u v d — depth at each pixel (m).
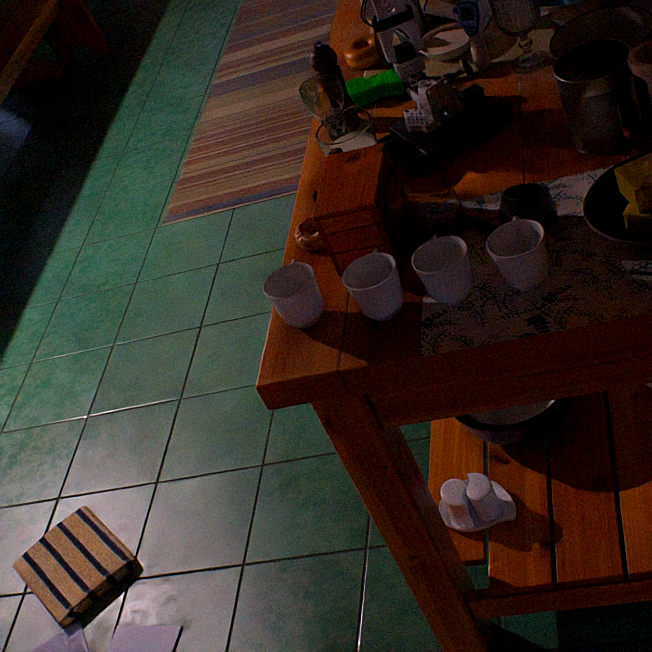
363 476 1.824
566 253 1.601
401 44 1.922
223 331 3.323
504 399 1.680
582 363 1.612
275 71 4.536
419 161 1.886
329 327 1.676
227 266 3.582
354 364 1.590
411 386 1.682
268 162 3.986
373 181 1.699
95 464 3.073
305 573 2.509
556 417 2.182
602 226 1.565
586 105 1.695
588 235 1.613
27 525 2.984
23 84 5.411
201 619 2.519
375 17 1.889
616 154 1.738
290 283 1.706
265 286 1.672
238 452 2.896
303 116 4.153
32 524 2.979
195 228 3.837
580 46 1.754
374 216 1.668
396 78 2.117
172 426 3.078
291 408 2.950
